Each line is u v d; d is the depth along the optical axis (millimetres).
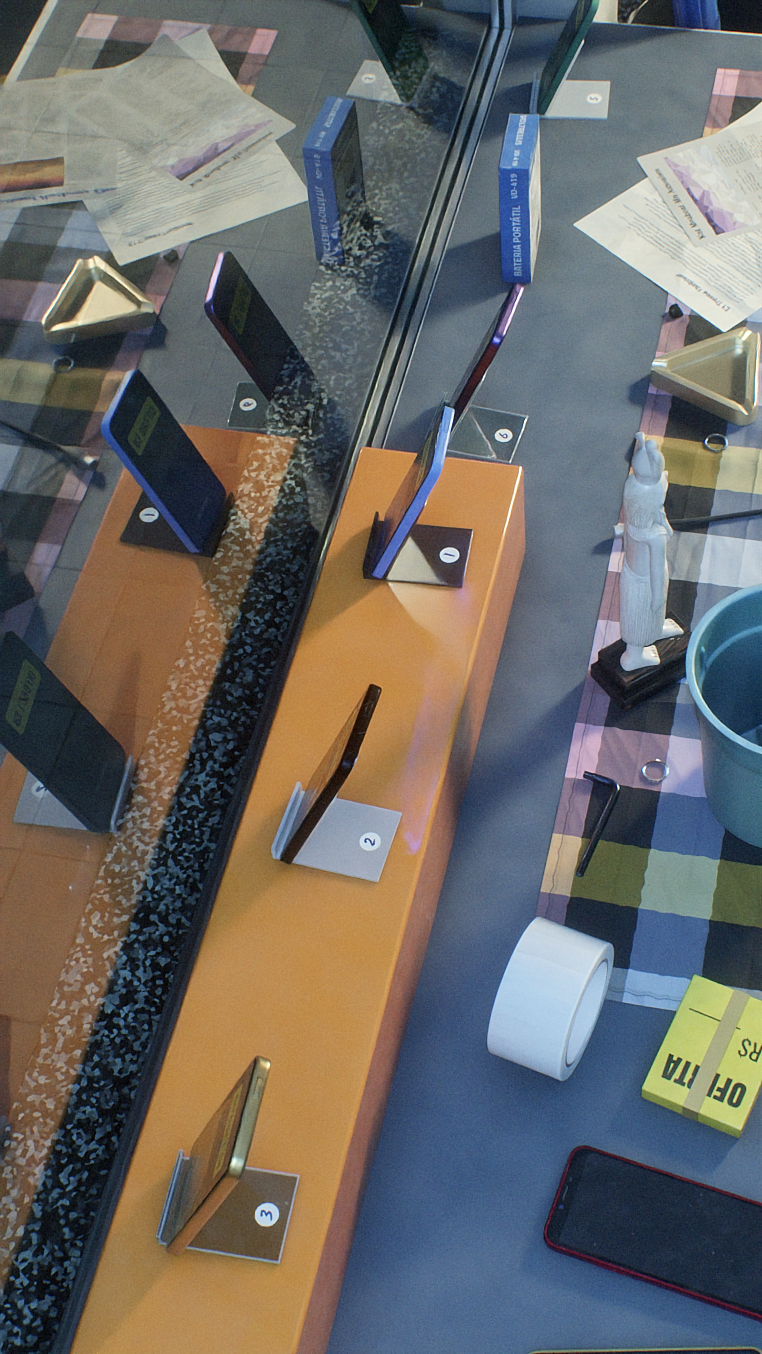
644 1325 1386
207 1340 1288
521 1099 1490
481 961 1560
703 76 2176
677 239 2025
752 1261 1398
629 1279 1405
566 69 2094
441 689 1580
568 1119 1478
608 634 1738
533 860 1610
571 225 2049
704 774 1604
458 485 1705
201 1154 1304
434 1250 1427
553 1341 1383
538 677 1717
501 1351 1382
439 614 1624
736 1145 1458
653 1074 1477
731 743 1489
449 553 1657
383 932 1455
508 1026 1440
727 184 2068
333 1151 1359
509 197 1922
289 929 1462
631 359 1932
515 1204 1443
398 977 1460
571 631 1744
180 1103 1386
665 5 2419
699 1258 1401
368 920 1462
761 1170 1446
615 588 1767
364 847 1495
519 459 1865
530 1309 1397
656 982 1538
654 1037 1513
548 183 2090
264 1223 1328
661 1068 1479
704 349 1912
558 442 1875
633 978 1542
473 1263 1419
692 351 1907
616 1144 1465
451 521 1681
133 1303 1306
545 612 1758
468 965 1559
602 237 2035
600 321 1965
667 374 1890
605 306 1977
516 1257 1420
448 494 1699
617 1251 1407
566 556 1793
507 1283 1409
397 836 1503
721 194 2059
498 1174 1457
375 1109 1443
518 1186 1451
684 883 1588
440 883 1589
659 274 1997
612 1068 1500
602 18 2327
